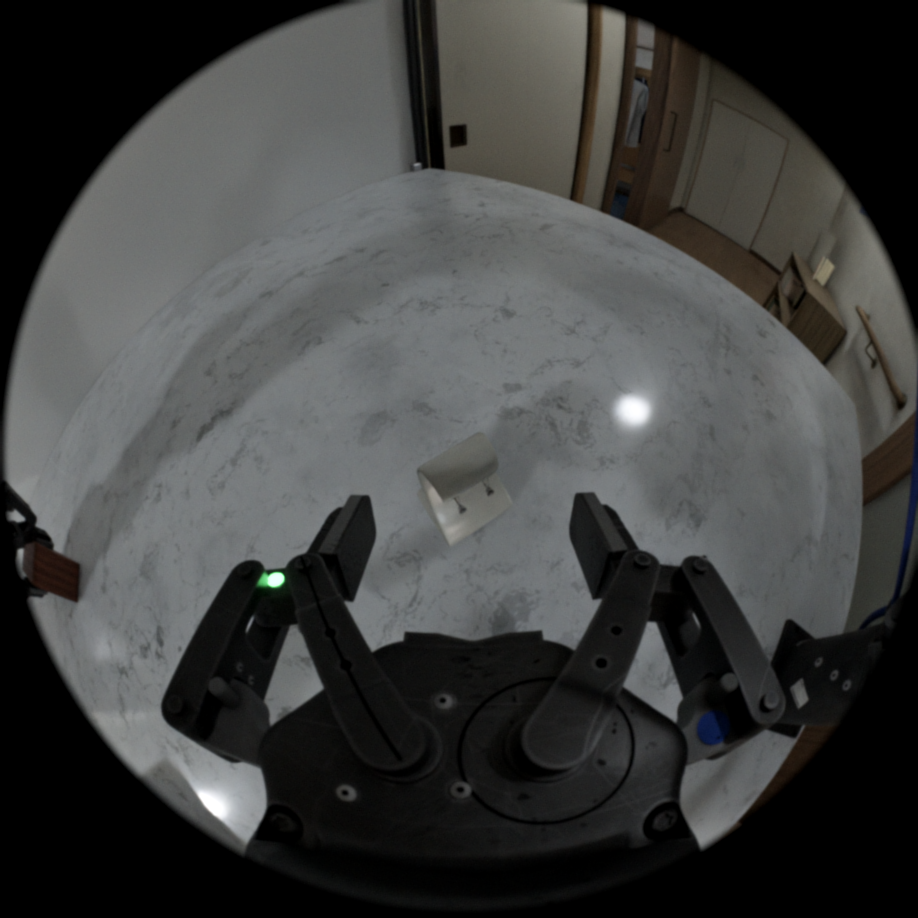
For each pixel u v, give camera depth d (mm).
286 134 281
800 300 916
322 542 98
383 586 154
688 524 163
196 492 178
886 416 278
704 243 1986
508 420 199
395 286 272
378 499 177
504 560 160
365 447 192
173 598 141
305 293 278
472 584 154
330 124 316
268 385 221
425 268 285
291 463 188
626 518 167
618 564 86
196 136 167
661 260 311
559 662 55
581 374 216
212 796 65
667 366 222
